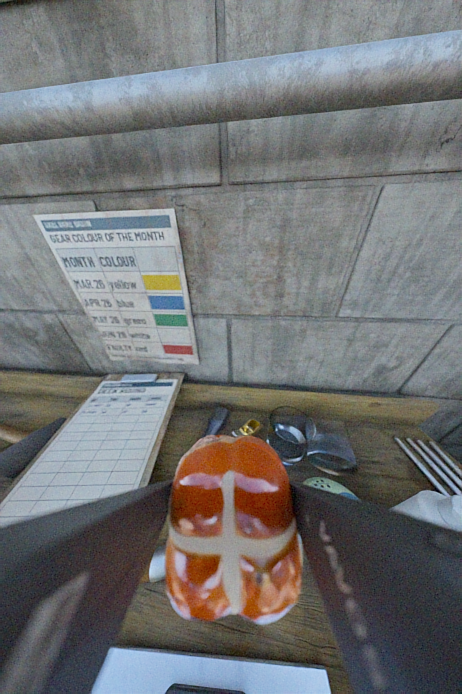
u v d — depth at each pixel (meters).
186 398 0.399
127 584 0.050
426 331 0.298
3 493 0.246
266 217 0.234
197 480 0.075
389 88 0.135
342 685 0.129
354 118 0.180
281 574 0.060
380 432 0.350
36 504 0.220
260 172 0.210
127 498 0.056
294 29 0.156
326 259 0.254
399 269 0.251
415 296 0.268
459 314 0.276
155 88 0.144
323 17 0.151
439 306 0.273
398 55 0.123
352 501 0.055
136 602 0.162
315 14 0.151
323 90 0.138
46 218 0.262
